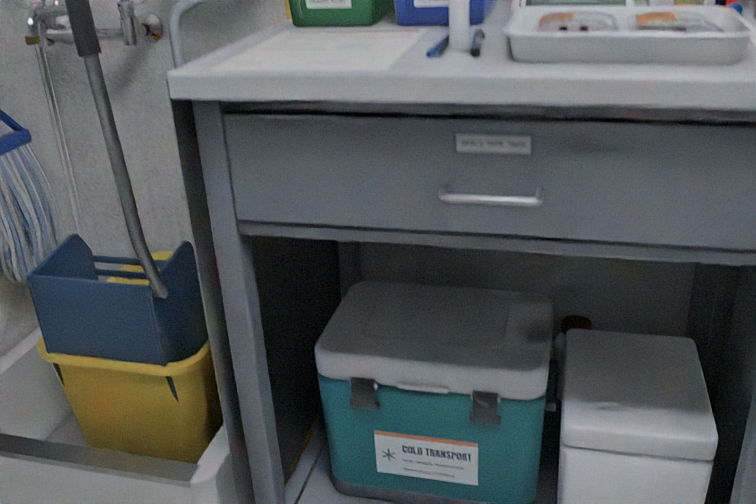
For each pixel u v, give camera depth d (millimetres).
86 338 1241
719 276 1443
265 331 1243
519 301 1291
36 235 1464
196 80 872
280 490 1206
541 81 776
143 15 1495
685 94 747
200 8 1465
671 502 1109
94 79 968
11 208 1401
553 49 817
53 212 1506
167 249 1739
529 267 1535
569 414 1115
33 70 1579
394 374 1153
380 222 927
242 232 990
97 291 1190
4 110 1504
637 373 1199
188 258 1278
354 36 1044
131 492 1227
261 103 903
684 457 1068
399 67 842
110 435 1361
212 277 1042
